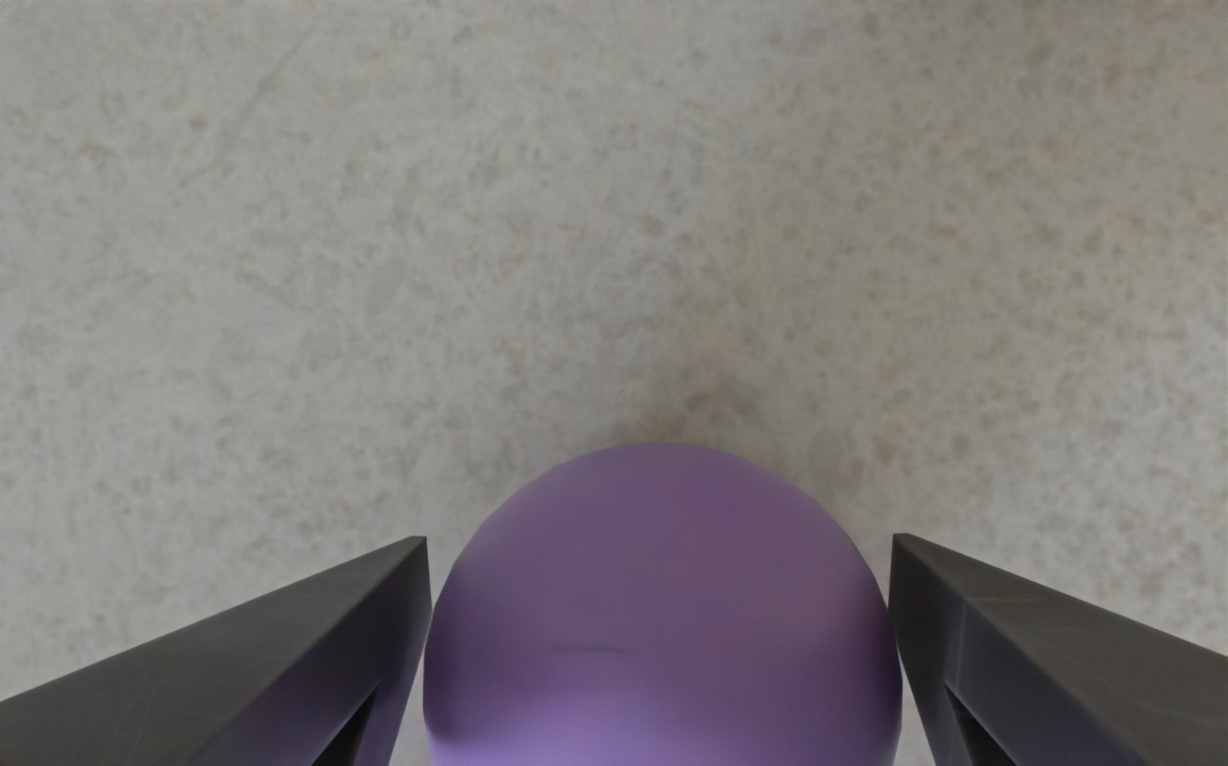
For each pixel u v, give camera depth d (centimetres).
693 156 15.7
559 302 15.7
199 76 15.7
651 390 15.8
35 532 15.8
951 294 15.7
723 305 15.7
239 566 15.8
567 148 15.7
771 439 15.8
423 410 15.8
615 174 15.7
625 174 15.7
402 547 13.8
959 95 15.7
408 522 15.8
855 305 15.7
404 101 15.7
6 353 15.8
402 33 15.7
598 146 15.7
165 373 15.8
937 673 12.9
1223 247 15.7
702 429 15.8
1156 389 15.7
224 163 15.7
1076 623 11.2
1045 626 11.2
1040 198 15.7
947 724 12.7
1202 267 15.7
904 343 15.7
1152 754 8.8
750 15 15.6
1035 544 15.8
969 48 15.6
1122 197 15.7
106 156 15.7
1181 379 15.7
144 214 15.7
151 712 9.6
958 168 15.7
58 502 15.8
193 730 9.3
